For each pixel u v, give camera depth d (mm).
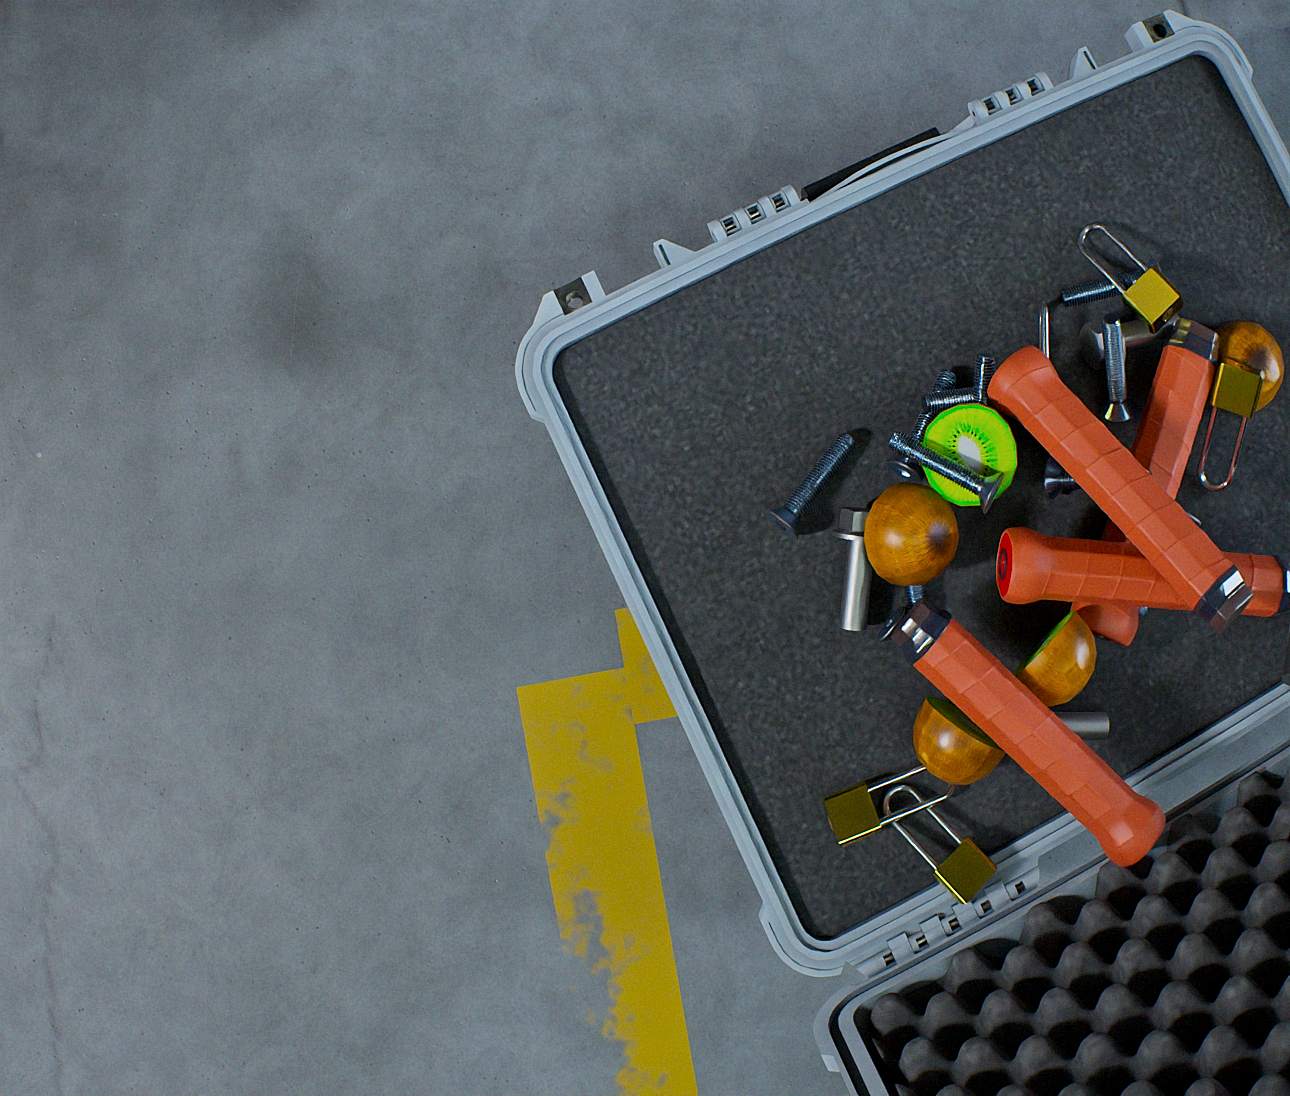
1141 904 797
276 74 1073
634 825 1042
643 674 1047
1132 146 904
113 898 1047
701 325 903
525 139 1067
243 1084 1039
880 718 891
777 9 1068
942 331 901
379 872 1044
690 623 895
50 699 1054
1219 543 892
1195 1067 689
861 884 886
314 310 1064
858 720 891
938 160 899
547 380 897
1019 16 1065
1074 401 828
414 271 1063
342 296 1064
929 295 902
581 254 1062
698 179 1063
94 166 1073
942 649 823
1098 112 905
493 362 1059
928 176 905
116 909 1046
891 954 875
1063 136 905
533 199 1064
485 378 1059
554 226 1063
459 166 1067
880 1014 829
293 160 1069
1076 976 786
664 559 897
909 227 904
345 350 1062
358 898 1044
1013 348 899
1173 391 856
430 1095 1036
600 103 1067
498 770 1046
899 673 892
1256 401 852
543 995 1038
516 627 1051
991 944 852
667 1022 1035
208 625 1055
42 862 1049
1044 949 831
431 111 1069
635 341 904
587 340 904
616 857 1041
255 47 1074
